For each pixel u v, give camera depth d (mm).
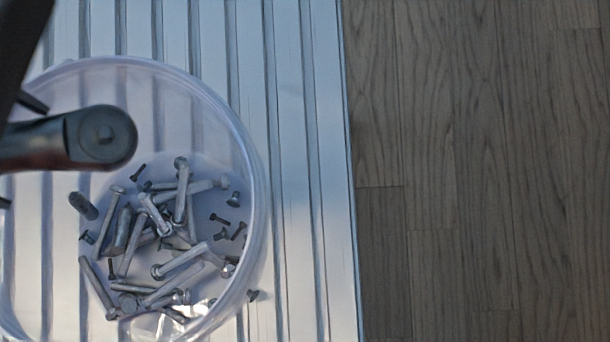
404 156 1631
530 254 1575
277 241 749
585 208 1584
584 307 1549
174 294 700
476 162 1617
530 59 1649
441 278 1579
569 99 1628
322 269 741
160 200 730
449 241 1592
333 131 753
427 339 1559
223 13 783
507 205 1597
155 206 736
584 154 1604
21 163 425
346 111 768
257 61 771
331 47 768
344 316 720
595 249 1568
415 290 1579
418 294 1577
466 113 1638
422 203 1610
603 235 1572
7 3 223
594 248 1568
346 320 719
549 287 1561
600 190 1589
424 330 1563
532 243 1579
